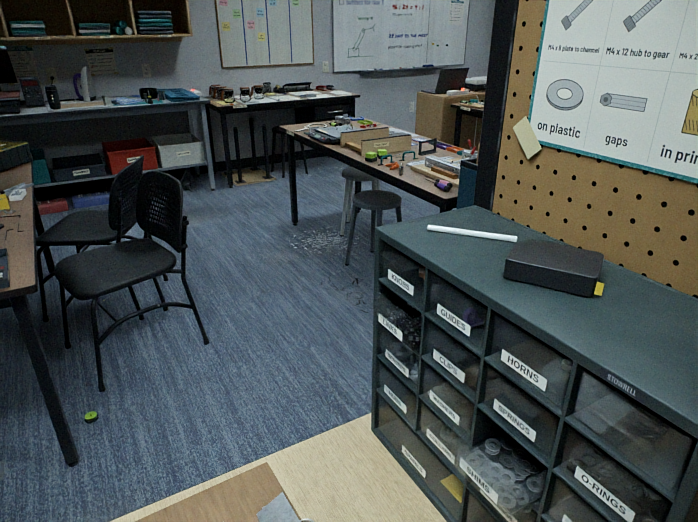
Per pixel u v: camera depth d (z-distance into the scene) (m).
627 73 0.482
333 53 5.337
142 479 1.758
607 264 0.510
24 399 2.125
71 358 2.379
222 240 3.620
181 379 2.240
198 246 3.527
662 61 0.452
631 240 0.517
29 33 3.779
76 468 1.801
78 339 2.518
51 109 3.801
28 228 1.869
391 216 4.044
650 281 0.478
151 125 4.734
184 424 1.994
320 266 3.243
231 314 2.725
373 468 0.678
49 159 4.427
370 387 2.189
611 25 0.485
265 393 2.156
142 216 2.469
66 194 4.557
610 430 0.394
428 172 2.446
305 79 5.310
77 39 4.181
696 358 0.370
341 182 4.867
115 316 2.709
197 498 0.633
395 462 0.687
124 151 4.199
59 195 4.532
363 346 2.460
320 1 5.079
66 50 4.191
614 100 0.498
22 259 1.632
